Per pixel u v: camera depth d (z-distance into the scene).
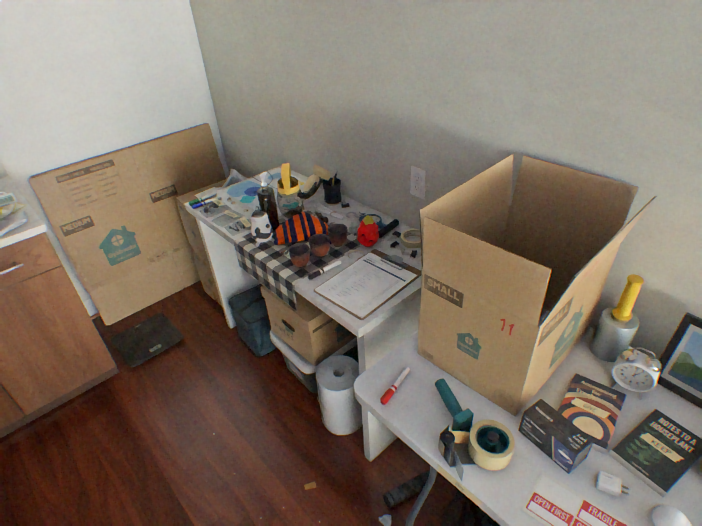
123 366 2.372
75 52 2.109
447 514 1.611
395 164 1.749
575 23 1.083
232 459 1.924
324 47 1.753
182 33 2.383
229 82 2.403
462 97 1.400
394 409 1.204
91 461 1.951
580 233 1.260
